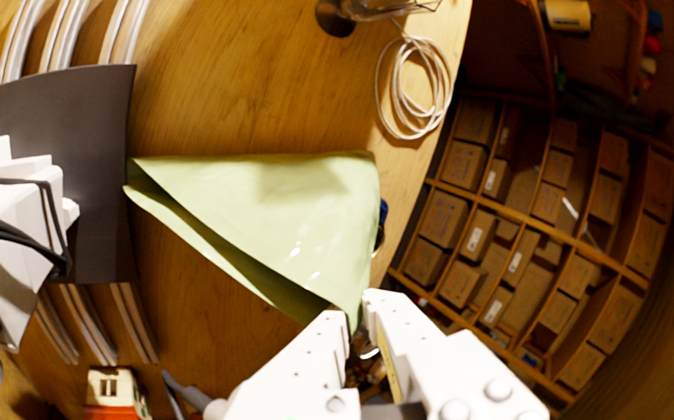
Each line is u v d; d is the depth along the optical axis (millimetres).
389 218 309
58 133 64
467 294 1471
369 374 137
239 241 96
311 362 57
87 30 55
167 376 56
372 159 212
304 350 63
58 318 97
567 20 283
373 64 202
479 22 770
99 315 133
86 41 60
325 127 205
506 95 1252
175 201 110
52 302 94
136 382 161
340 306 85
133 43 84
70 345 105
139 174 121
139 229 143
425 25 213
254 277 99
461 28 248
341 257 106
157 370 189
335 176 152
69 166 77
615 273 637
